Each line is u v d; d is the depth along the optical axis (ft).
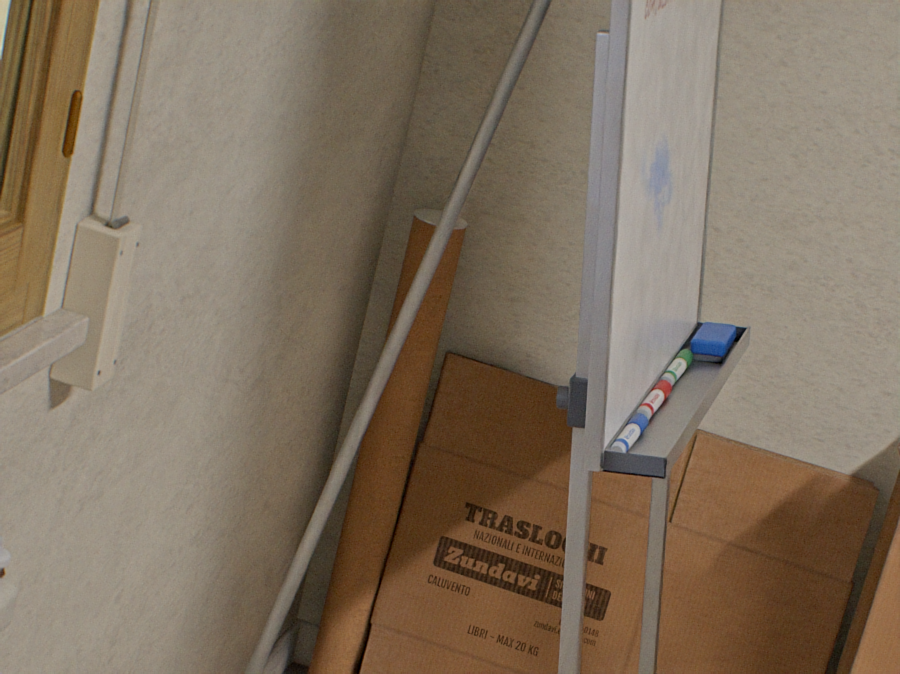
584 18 12.383
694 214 11.485
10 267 8.042
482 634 13.102
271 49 10.095
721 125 12.401
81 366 8.707
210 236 10.070
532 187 12.701
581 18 12.387
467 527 13.024
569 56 12.457
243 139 10.100
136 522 10.287
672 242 10.982
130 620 10.636
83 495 9.519
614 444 10.074
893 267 12.436
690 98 10.977
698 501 12.793
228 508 11.622
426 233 12.449
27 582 9.201
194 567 11.363
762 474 12.716
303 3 10.327
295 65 10.487
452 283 12.635
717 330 11.711
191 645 11.732
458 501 13.009
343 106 11.417
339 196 11.839
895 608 11.798
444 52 12.585
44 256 8.376
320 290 12.033
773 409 12.789
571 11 12.386
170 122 9.174
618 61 9.389
